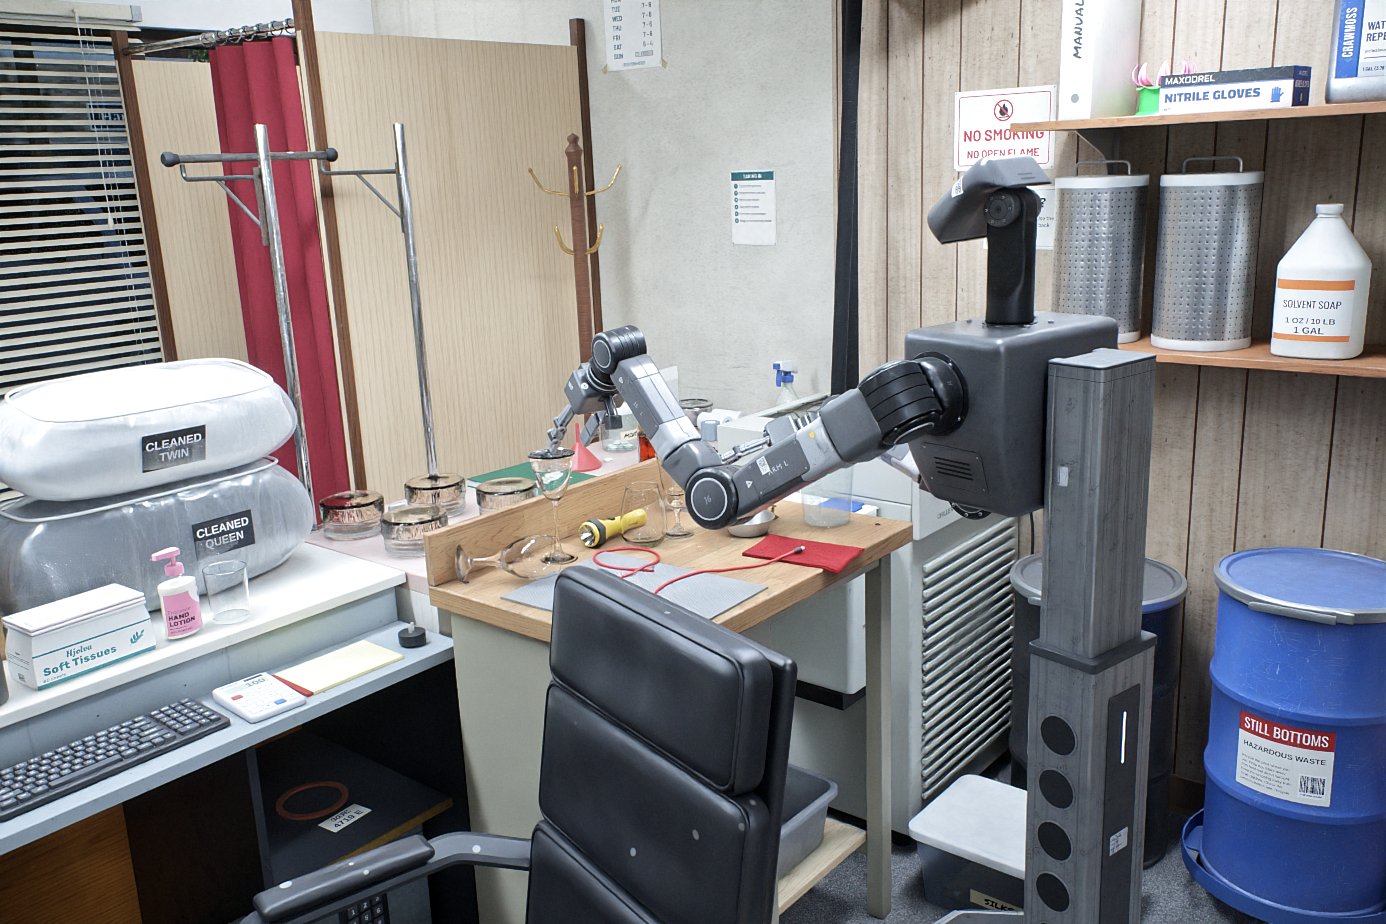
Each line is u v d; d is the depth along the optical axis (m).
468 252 3.455
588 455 3.130
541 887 1.684
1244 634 2.405
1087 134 2.629
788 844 2.450
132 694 2.013
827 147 3.236
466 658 2.223
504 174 3.522
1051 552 1.748
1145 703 1.817
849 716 2.871
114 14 3.594
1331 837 2.388
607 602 1.527
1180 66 2.630
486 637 2.170
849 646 2.671
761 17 3.280
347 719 2.597
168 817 2.295
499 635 2.144
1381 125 2.418
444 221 3.375
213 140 3.812
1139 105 2.592
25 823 1.722
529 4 3.817
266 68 3.126
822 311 3.360
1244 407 2.700
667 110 3.556
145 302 3.788
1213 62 2.587
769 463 1.795
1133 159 2.735
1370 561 2.517
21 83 3.454
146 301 3.795
